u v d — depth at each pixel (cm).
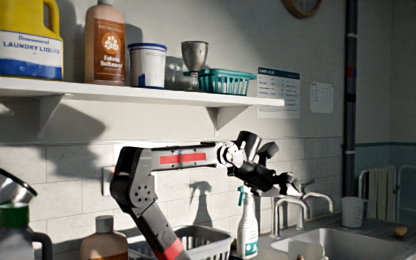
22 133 101.2
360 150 222.7
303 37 182.2
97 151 114.2
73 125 110.2
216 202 147.0
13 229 79.6
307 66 185.1
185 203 137.0
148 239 81.1
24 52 85.2
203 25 141.1
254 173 96.5
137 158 74.4
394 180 236.0
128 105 121.7
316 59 190.0
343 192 211.5
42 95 93.8
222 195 149.0
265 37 164.1
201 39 140.7
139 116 124.5
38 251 104.0
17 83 77.8
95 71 98.4
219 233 115.5
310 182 172.9
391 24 243.9
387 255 153.7
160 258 83.1
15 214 79.5
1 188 84.5
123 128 120.8
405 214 240.6
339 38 203.4
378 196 214.7
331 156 200.3
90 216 113.5
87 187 112.5
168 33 130.9
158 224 79.2
